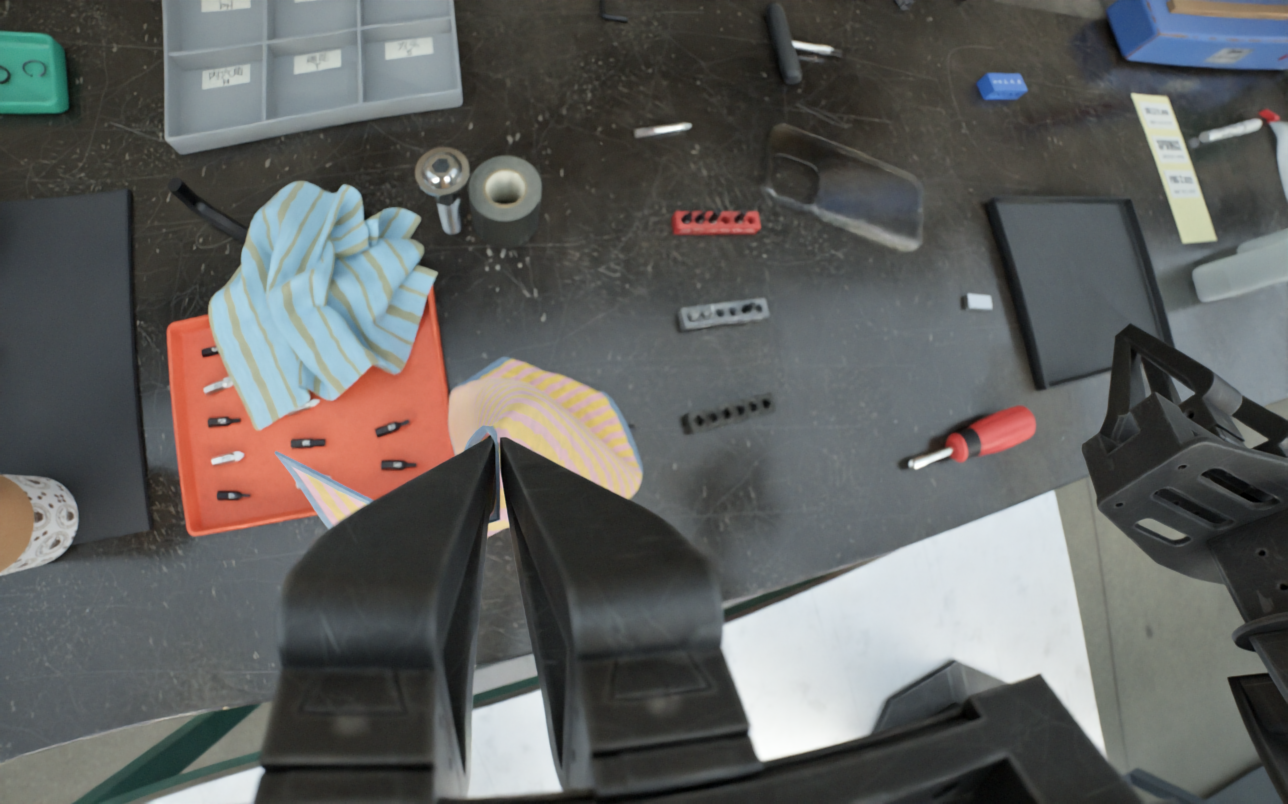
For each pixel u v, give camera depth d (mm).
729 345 466
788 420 469
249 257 364
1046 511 592
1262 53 700
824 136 517
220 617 352
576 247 448
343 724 56
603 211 457
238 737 979
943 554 552
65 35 373
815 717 500
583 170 458
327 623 62
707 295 467
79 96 369
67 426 337
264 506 368
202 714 573
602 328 444
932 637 538
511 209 390
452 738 76
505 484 133
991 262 545
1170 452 151
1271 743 148
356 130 419
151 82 383
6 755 308
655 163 473
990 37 604
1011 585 568
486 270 430
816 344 484
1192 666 1584
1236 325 652
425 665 65
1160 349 208
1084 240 586
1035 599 574
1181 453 148
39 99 360
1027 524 583
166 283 370
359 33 408
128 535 342
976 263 540
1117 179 625
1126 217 614
